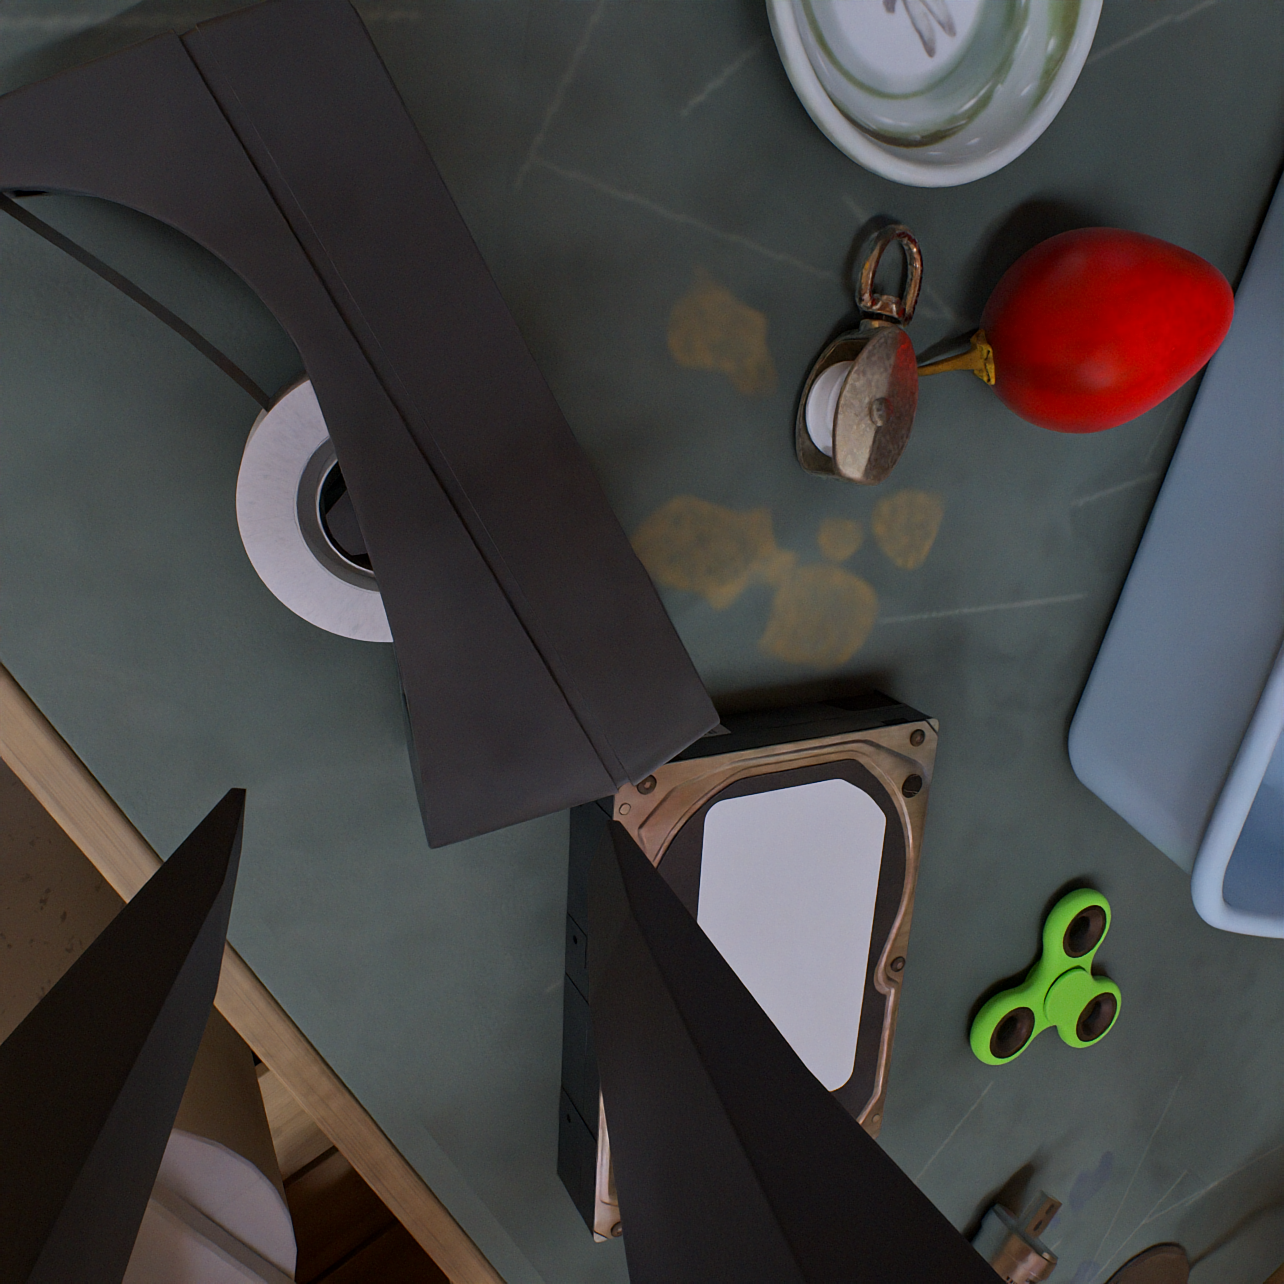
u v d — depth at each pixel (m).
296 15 0.158
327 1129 0.280
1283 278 0.318
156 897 0.097
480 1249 0.316
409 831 0.265
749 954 0.291
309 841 0.254
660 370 0.258
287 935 0.258
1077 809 0.380
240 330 0.215
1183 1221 0.509
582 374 0.250
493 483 0.186
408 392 0.177
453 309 0.176
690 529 0.275
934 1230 0.084
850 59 0.246
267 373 0.219
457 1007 0.286
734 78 0.245
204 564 0.225
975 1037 0.381
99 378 0.206
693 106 0.243
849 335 0.272
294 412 0.191
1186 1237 0.515
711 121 0.246
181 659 0.228
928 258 0.283
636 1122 0.108
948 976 0.376
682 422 0.265
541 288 0.239
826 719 0.293
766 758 0.273
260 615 0.233
